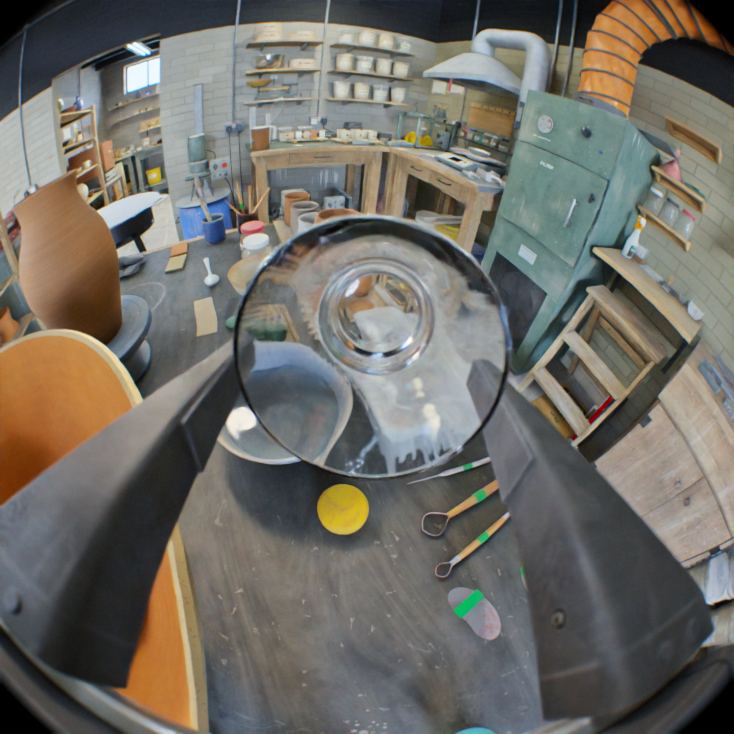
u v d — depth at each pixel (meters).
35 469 0.235
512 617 0.300
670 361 0.968
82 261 0.306
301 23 1.253
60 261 0.270
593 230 0.952
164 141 1.603
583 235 0.995
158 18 0.708
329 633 0.287
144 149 2.934
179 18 0.807
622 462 0.960
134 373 0.514
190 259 0.839
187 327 0.633
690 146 0.523
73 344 0.218
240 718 0.168
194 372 0.078
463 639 0.283
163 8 0.647
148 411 0.060
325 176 2.454
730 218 0.487
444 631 0.294
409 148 1.935
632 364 1.290
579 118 0.756
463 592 0.333
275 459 0.364
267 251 0.787
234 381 0.091
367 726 0.185
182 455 0.062
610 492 0.051
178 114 1.492
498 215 1.433
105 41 0.600
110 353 0.207
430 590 0.337
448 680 0.238
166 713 0.091
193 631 0.094
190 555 0.330
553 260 1.204
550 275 1.247
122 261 0.742
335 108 1.982
